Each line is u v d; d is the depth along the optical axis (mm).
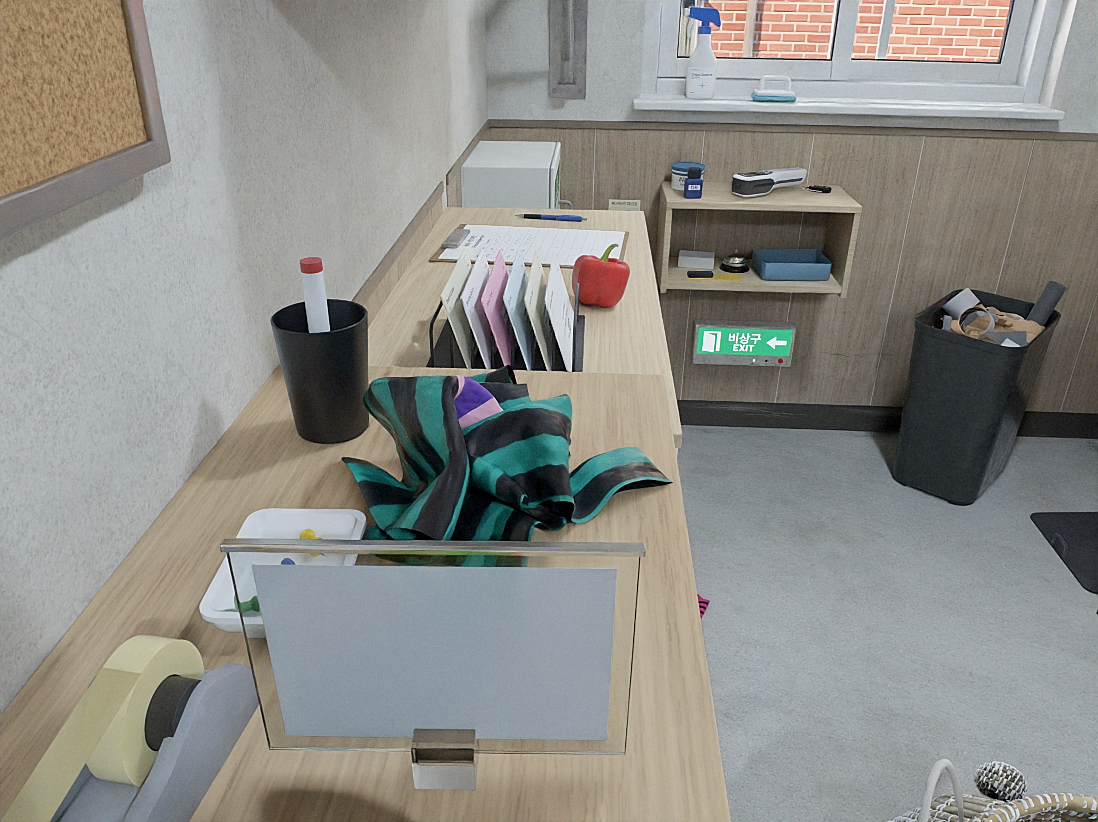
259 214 765
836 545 2184
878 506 2343
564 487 552
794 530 2242
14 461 444
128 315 551
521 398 630
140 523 575
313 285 658
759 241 2462
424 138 1493
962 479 2296
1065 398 2630
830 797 1515
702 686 457
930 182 2352
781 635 1888
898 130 2290
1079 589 2026
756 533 2230
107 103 493
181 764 368
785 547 2176
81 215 495
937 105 2259
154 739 373
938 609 1964
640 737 426
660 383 790
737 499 2372
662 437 699
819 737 1635
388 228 1254
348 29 1014
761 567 2103
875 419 2704
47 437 471
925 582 2051
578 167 2397
